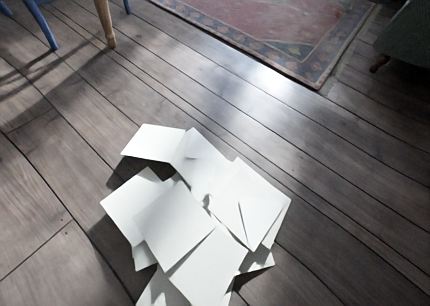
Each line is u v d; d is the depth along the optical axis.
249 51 1.130
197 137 0.771
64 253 0.550
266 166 0.745
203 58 1.074
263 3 1.474
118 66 0.988
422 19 0.881
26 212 0.600
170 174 0.700
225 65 1.055
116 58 1.020
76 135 0.757
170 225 0.564
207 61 1.062
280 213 0.627
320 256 0.589
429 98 1.029
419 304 0.576
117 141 0.756
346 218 0.657
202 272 0.507
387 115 0.940
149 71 0.984
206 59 1.071
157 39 1.137
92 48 1.051
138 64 1.007
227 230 0.570
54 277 0.527
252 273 0.553
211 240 0.546
